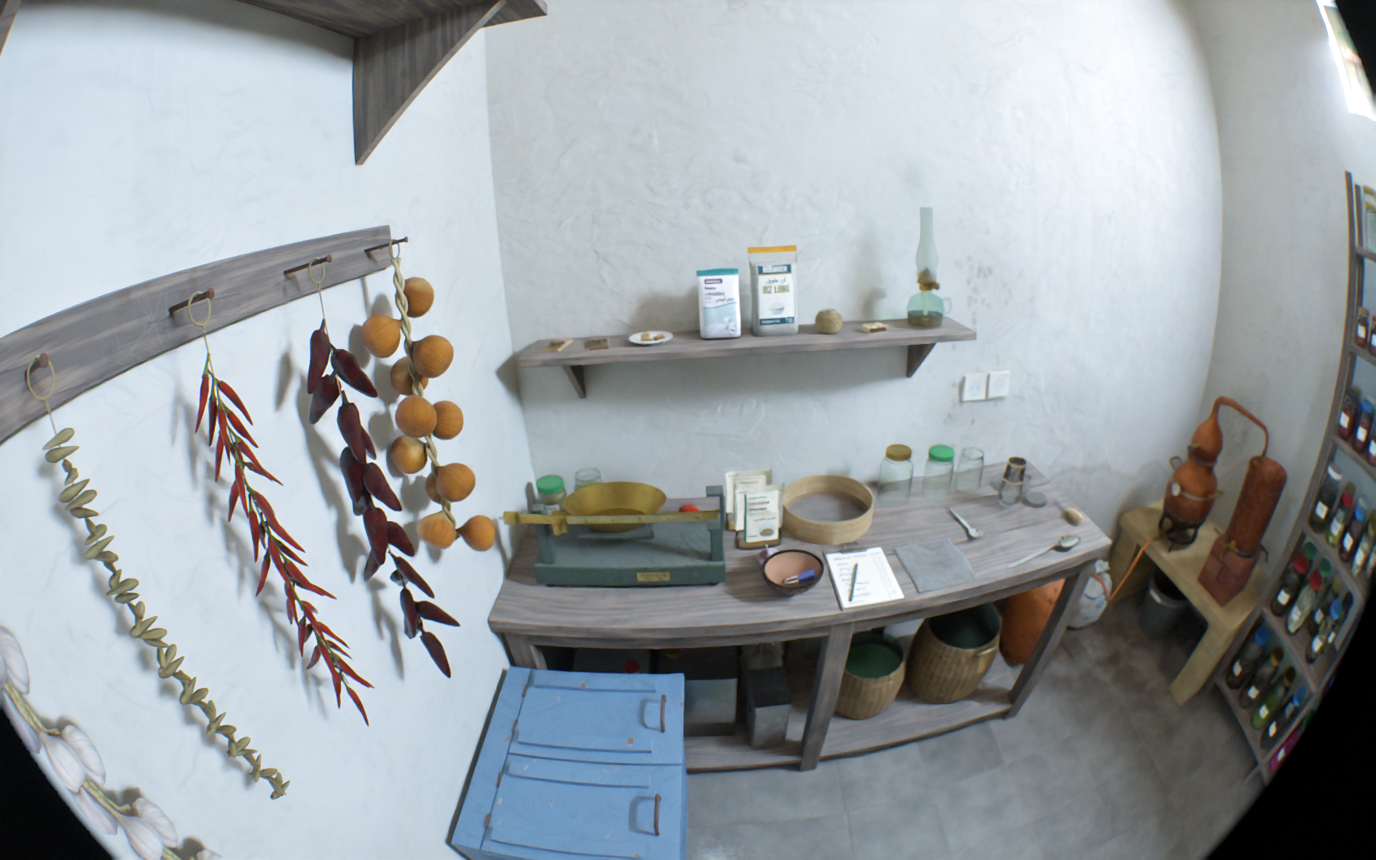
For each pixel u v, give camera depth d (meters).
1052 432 1.515
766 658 1.524
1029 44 1.180
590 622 1.100
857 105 1.286
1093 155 1.255
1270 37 0.527
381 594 0.711
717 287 1.327
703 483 1.597
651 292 1.449
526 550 1.377
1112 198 1.285
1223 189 1.189
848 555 1.239
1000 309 1.413
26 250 0.162
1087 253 1.344
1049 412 1.495
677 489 1.606
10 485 0.125
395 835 0.491
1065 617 1.108
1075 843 0.572
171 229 0.364
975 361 1.460
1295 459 0.751
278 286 0.532
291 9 0.477
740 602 1.134
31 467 0.159
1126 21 1.087
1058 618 1.120
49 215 0.188
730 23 1.244
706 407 1.530
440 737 0.758
